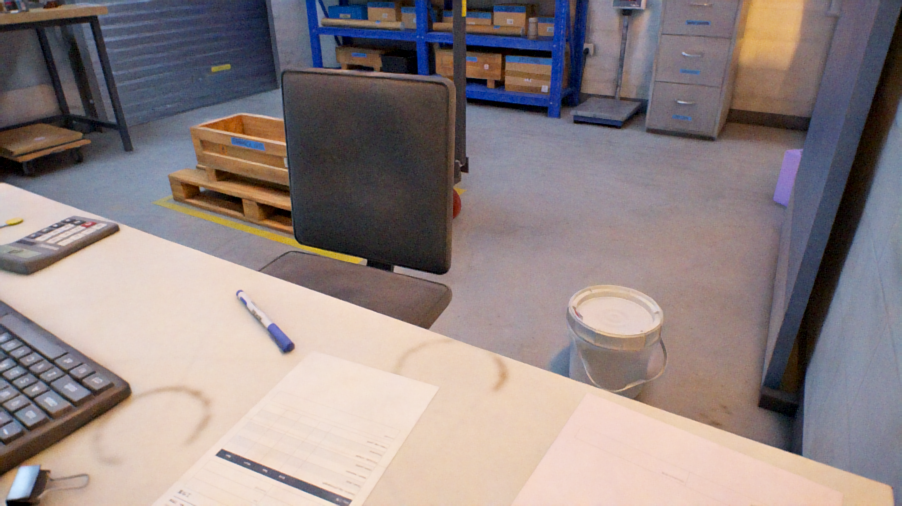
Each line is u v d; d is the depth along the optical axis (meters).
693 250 2.358
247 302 0.658
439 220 1.206
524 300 2.029
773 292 2.028
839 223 1.570
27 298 0.686
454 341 0.602
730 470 0.444
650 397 1.575
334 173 1.273
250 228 2.598
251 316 0.648
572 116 4.357
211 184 2.713
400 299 1.185
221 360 0.576
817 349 1.415
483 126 4.122
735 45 3.499
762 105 4.027
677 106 3.743
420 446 0.472
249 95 5.154
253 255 2.361
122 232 0.853
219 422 0.498
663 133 3.889
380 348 0.592
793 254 1.622
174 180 2.839
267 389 0.537
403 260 1.283
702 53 3.539
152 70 4.356
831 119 1.485
